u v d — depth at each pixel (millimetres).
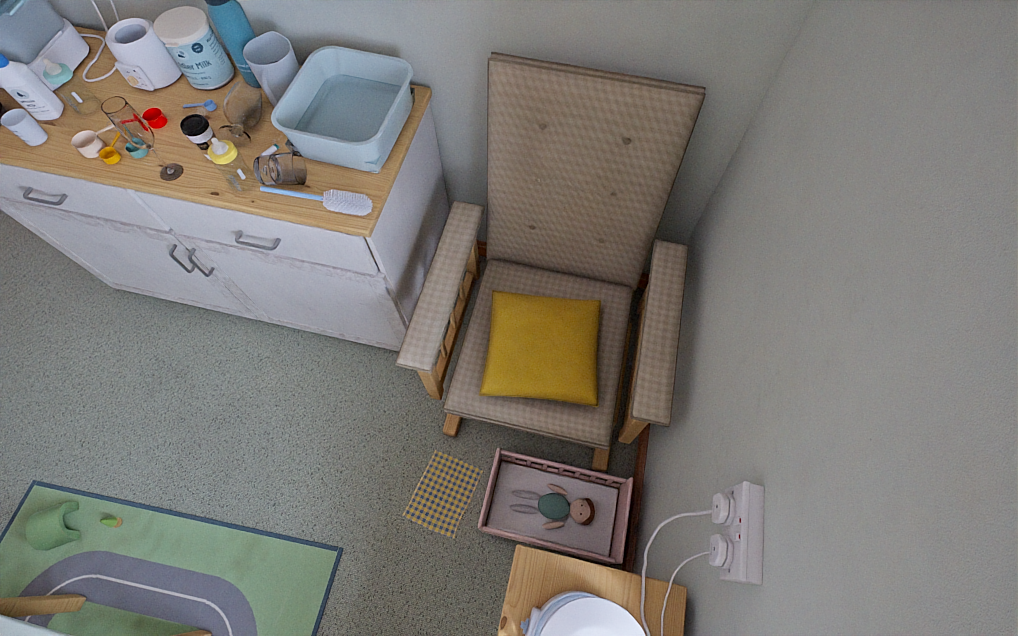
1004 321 442
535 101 1281
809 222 873
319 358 2031
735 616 837
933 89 610
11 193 1526
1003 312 445
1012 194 462
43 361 2015
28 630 1193
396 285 1571
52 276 2182
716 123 1396
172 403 1946
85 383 1977
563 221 1547
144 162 1348
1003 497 408
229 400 1953
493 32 1308
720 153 1482
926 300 545
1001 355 438
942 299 522
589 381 1466
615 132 1299
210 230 1442
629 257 1611
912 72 661
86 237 1695
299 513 1781
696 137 1452
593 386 1470
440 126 1640
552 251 1658
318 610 1650
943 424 486
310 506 1791
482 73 1426
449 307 1432
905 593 488
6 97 1446
